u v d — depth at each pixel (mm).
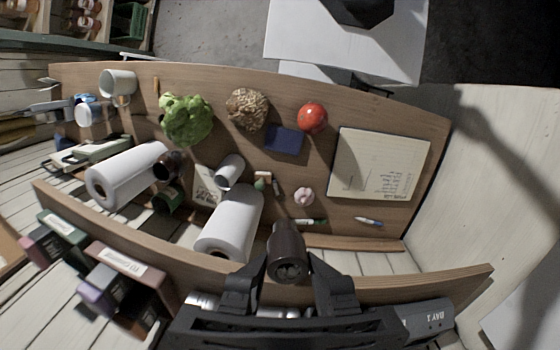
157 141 492
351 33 384
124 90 391
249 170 516
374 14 356
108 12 654
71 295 184
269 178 498
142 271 183
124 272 170
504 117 291
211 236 314
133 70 422
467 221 357
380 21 361
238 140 488
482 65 1120
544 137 190
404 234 611
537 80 1074
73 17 552
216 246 320
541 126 198
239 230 357
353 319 84
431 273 215
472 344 199
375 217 563
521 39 966
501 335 120
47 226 164
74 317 154
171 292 202
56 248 165
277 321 84
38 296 137
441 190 482
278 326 81
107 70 336
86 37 688
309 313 194
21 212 252
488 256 265
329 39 391
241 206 425
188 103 353
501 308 143
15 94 411
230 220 368
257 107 422
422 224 531
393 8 346
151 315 194
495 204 287
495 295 210
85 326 153
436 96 562
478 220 324
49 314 128
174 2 1057
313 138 481
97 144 394
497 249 249
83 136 498
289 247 159
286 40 395
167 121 327
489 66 1113
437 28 1067
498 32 992
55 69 403
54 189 190
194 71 428
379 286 197
